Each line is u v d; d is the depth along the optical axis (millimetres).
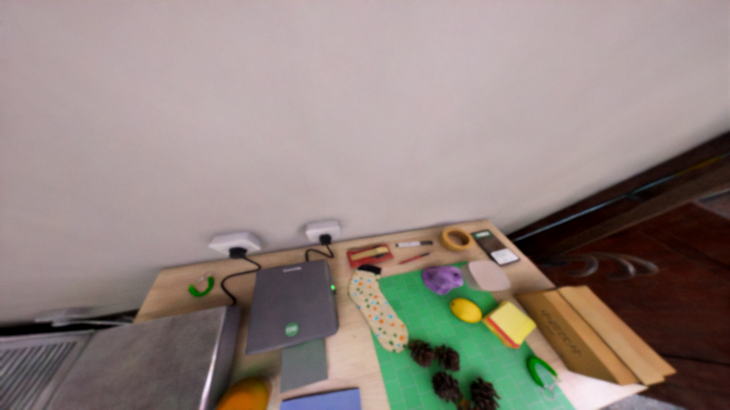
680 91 321
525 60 220
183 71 167
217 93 187
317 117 231
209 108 198
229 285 533
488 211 694
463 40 189
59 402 299
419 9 162
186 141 225
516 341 440
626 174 636
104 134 200
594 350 379
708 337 631
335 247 640
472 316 455
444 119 273
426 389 393
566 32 202
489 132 317
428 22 171
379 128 264
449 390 370
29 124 179
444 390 364
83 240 359
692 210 605
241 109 205
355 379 401
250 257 599
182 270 559
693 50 253
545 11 181
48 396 748
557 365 432
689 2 199
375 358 428
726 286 582
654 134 433
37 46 138
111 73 159
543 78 246
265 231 478
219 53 161
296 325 358
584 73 251
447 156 352
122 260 463
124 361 338
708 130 469
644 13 200
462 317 462
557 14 185
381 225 603
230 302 501
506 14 177
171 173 262
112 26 137
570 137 377
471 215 696
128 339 361
